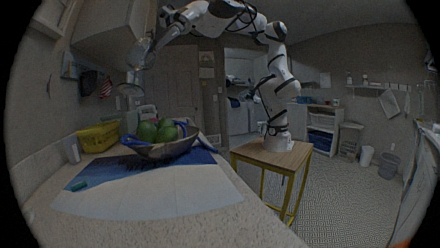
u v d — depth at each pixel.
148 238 0.110
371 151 1.192
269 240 0.111
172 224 0.141
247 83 4.289
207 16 0.348
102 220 0.111
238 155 0.701
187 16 0.318
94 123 0.522
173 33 0.276
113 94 0.789
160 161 0.335
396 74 0.682
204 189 0.222
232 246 0.110
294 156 0.594
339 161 1.700
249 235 0.123
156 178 0.252
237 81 4.211
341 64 1.716
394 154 0.833
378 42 0.816
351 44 1.364
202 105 2.405
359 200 0.800
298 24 1.743
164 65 1.911
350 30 1.254
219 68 2.386
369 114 1.357
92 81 0.412
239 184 0.233
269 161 0.578
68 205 0.098
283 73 0.594
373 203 0.638
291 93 0.585
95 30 0.272
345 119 1.863
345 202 0.880
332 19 1.245
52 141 0.190
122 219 0.128
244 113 3.732
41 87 0.121
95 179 0.209
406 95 0.551
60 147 0.222
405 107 0.604
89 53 0.390
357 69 1.422
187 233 0.128
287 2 1.188
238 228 0.136
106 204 0.147
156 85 1.935
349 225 0.597
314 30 1.813
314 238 0.651
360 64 1.332
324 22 1.425
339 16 1.081
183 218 0.154
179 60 1.972
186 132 0.461
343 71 1.718
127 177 0.244
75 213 0.093
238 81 4.222
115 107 0.826
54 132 0.206
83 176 0.206
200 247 0.109
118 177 0.238
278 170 0.534
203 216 0.159
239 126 3.739
